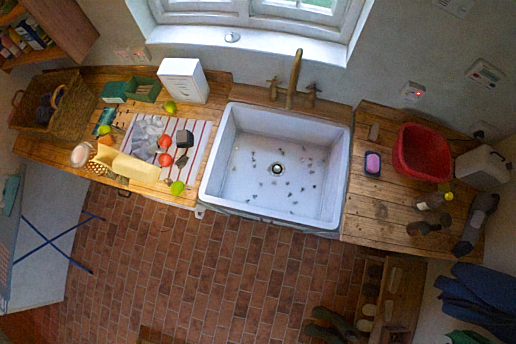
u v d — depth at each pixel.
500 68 0.441
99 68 0.957
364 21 0.531
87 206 1.728
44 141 0.914
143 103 0.951
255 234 1.681
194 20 0.755
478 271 0.688
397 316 1.102
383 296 1.137
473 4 0.304
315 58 0.714
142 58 0.839
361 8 0.567
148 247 1.648
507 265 0.606
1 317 1.339
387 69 0.676
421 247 0.783
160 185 0.848
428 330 0.969
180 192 0.804
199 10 0.730
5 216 0.825
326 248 1.653
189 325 1.498
